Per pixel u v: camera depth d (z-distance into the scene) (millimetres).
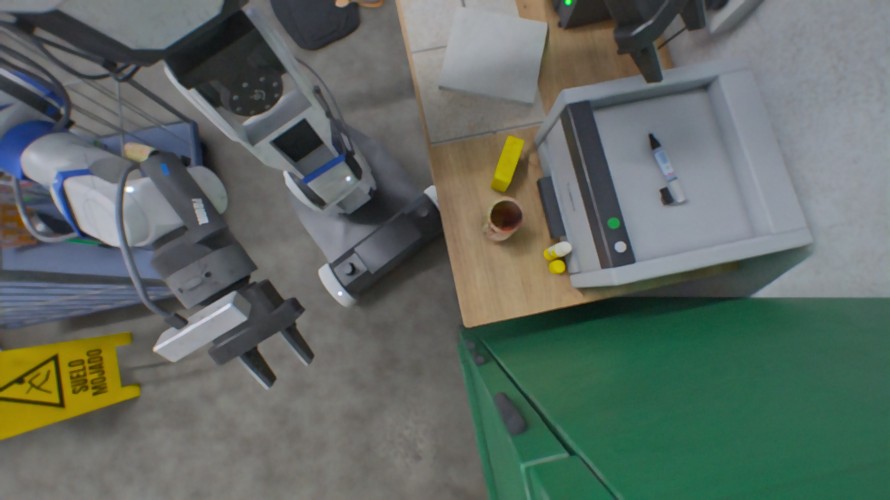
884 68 457
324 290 1465
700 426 254
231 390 1407
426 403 1402
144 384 1410
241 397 1403
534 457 262
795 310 532
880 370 282
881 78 462
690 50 749
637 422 280
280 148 711
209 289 377
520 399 396
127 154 1306
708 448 225
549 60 798
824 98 529
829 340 374
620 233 547
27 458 1369
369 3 1661
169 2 338
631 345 527
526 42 785
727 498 179
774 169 564
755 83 627
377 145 1379
